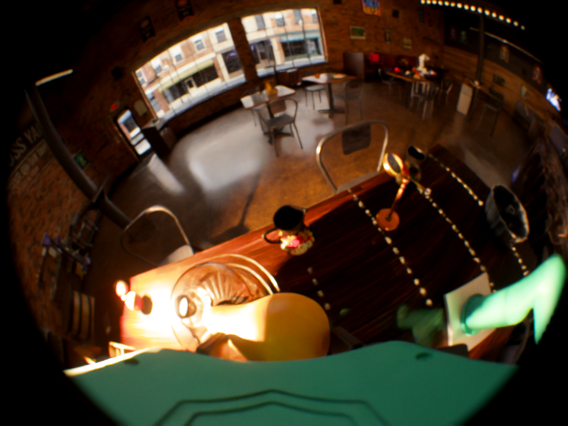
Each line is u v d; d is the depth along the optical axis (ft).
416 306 0.879
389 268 1.173
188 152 11.033
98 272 4.956
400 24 11.638
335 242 1.464
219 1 6.873
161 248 5.488
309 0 8.966
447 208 1.325
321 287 1.224
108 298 1.240
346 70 16.052
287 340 0.210
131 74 7.926
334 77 7.887
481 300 0.479
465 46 9.296
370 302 1.039
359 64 13.525
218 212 6.148
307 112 10.631
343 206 1.701
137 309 1.070
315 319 0.256
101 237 7.287
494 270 0.648
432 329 0.684
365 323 0.937
